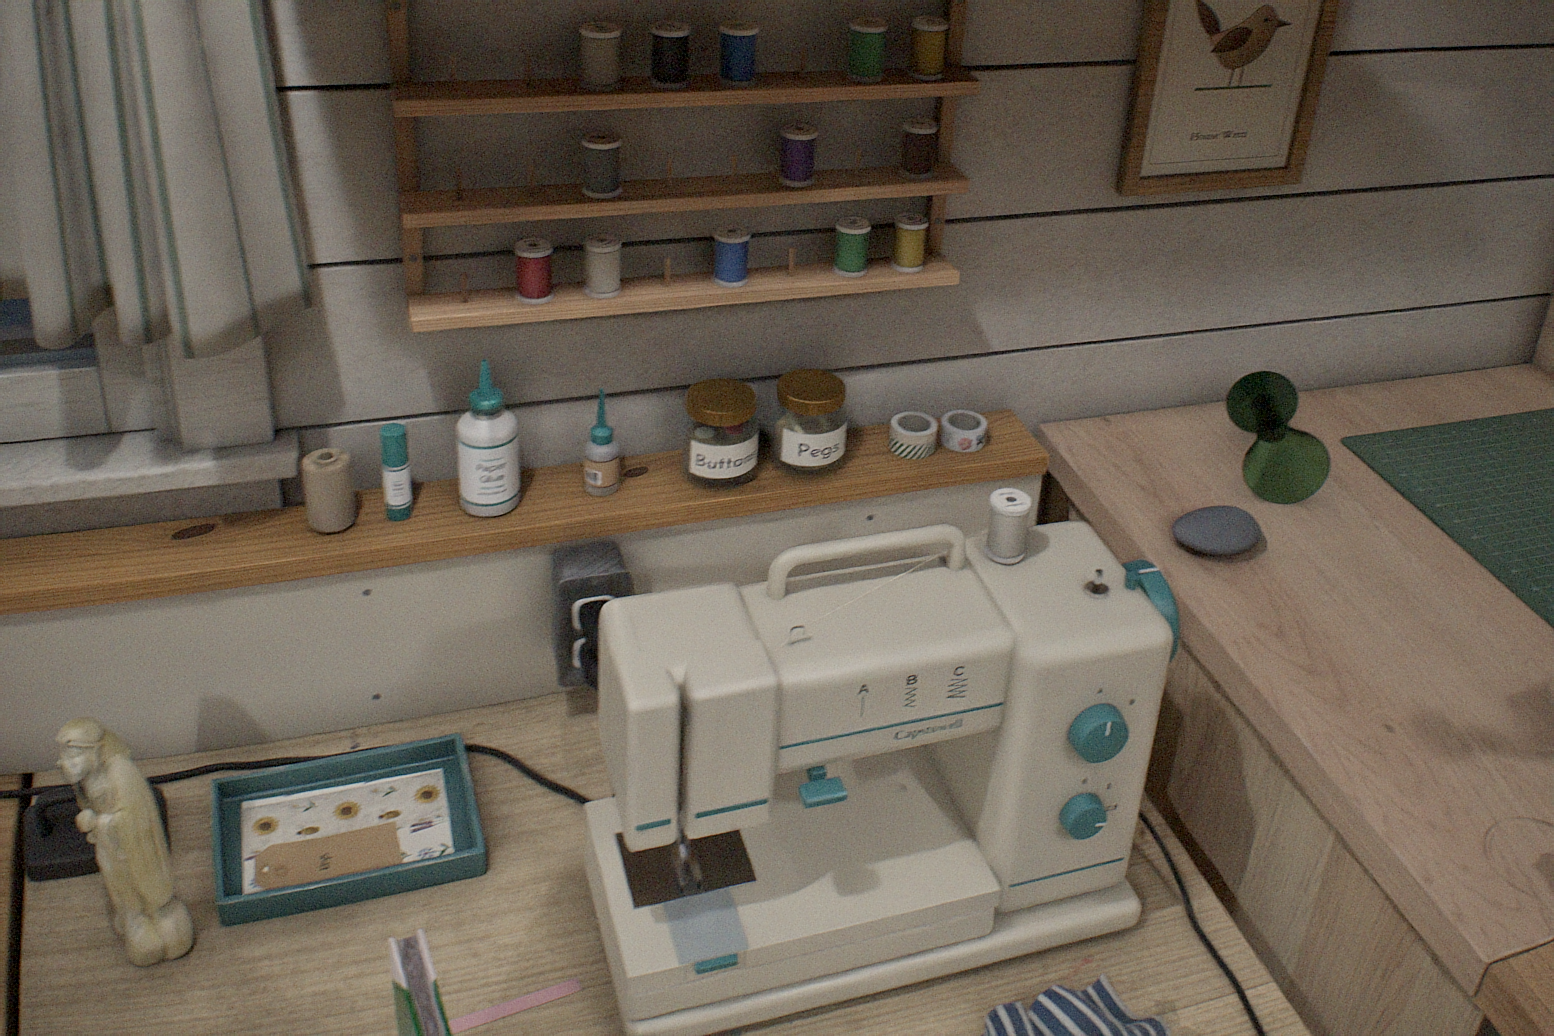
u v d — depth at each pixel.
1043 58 1.267
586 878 1.106
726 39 1.114
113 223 0.967
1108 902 1.088
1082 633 0.984
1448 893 0.949
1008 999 1.041
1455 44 1.416
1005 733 1.003
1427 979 0.986
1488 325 1.600
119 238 0.972
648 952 0.961
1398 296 1.535
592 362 1.243
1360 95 1.403
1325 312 1.509
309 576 1.141
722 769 0.927
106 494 1.110
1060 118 1.299
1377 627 1.195
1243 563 1.259
